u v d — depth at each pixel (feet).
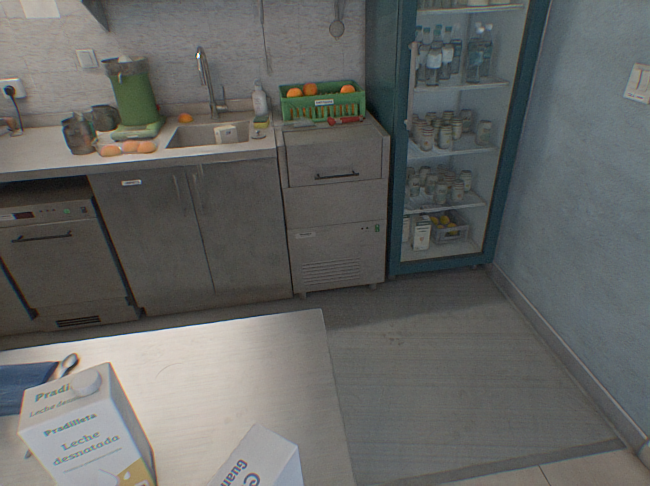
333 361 6.089
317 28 6.847
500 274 7.303
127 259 6.207
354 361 6.073
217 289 6.763
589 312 5.230
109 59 6.176
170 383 2.280
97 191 5.580
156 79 6.879
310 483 1.792
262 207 6.094
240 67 6.981
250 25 6.672
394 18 5.349
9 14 6.108
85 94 6.834
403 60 5.343
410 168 7.556
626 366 4.736
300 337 2.539
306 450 1.920
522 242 6.534
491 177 6.853
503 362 5.945
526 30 5.457
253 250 6.469
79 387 1.456
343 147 5.774
